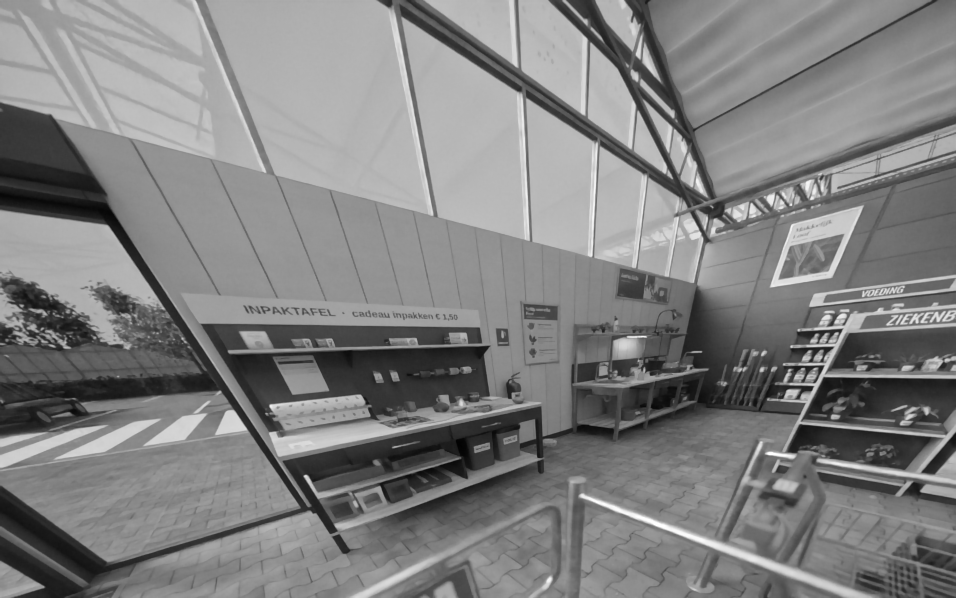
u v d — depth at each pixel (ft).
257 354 5.425
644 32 8.212
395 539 6.057
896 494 6.548
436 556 1.642
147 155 4.054
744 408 15.431
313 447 4.691
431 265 6.906
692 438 11.451
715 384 15.954
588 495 2.323
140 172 4.068
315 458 4.723
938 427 6.132
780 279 13.358
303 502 7.360
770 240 13.064
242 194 4.712
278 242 5.169
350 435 5.340
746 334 15.095
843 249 11.728
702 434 11.883
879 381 6.621
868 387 6.779
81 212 4.070
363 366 6.643
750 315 14.662
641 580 4.620
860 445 7.295
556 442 11.558
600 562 5.063
